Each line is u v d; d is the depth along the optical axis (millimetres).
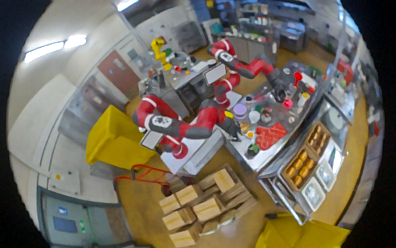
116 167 1805
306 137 597
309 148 527
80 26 686
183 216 1063
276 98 631
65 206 511
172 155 1231
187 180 1576
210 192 1370
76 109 1326
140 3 1927
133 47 2664
